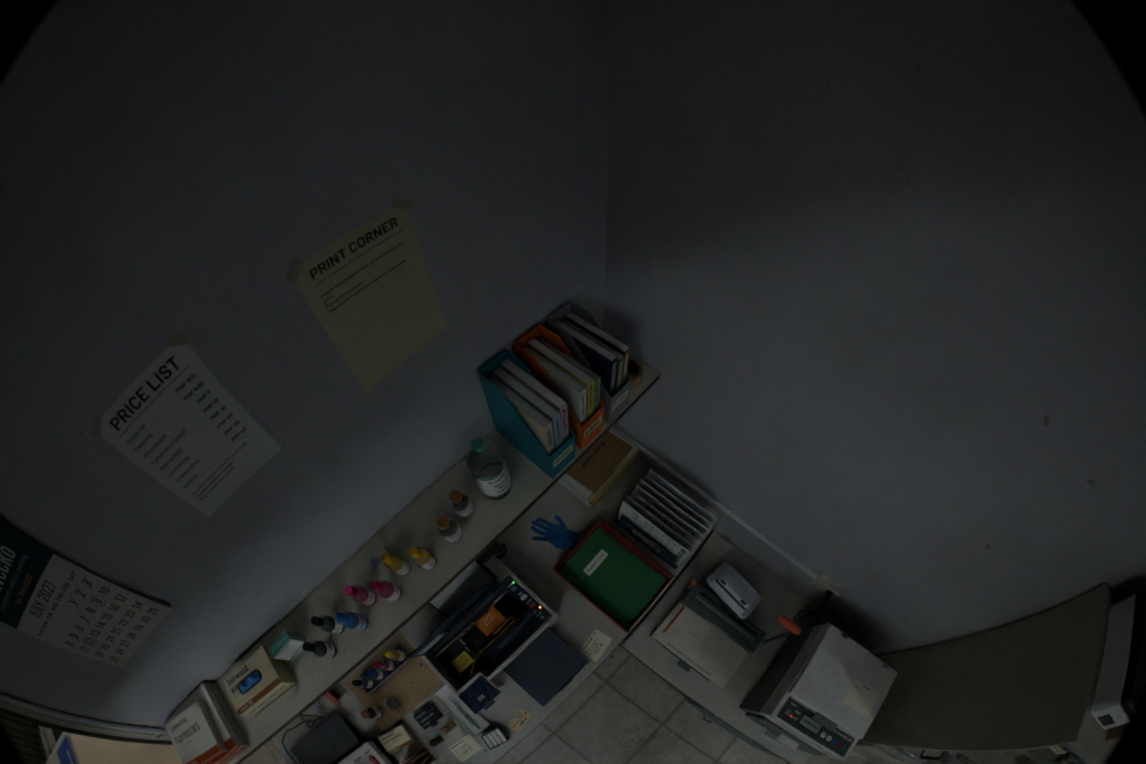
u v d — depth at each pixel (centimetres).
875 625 114.1
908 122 35.1
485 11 41.0
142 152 20.7
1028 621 48.2
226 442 50.9
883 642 115.2
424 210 59.3
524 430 95.7
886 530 88.3
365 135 43.5
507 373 95.6
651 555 143.9
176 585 49.8
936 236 43.2
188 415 43.0
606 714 167.0
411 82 42.6
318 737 95.9
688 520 133.0
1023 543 49.0
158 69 15.9
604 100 71.0
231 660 70.4
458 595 122.2
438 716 108.6
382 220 54.4
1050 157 17.6
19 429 16.3
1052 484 38.8
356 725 104.4
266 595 73.7
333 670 75.2
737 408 109.2
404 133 47.7
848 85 38.4
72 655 24.3
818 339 75.8
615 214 95.3
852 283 62.0
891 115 36.6
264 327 48.3
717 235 78.8
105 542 33.6
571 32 53.5
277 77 28.8
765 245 71.8
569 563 142.9
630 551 145.0
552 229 85.8
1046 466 39.6
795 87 45.2
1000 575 57.6
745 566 152.7
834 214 56.4
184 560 50.4
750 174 63.5
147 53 13.2
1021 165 23.1
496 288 83.9
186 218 30.5
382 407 77.3
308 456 67.6
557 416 88.7
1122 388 18.5
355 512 87.0
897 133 37.9
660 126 69.2
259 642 76.7
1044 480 40.7
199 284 36.5
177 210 28.9
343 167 44.2
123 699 37.1
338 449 73.2
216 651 64.7
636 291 109.2
